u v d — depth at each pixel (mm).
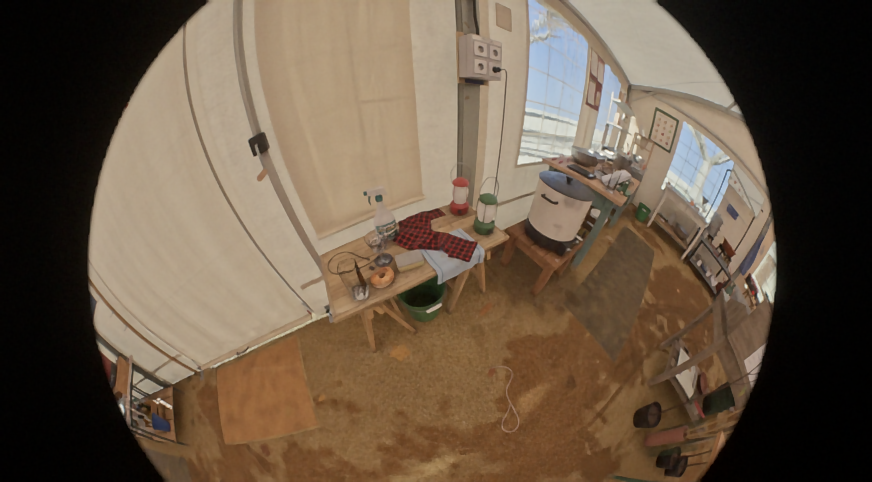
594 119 1391
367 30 352
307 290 1069
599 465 412
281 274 896
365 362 1037
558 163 1156
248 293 811
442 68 615
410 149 847
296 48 282
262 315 952
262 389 824
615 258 1488
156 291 307
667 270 1287
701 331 613
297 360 1011
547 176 918
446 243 852
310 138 578
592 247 1604
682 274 1195
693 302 884
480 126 947
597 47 615
